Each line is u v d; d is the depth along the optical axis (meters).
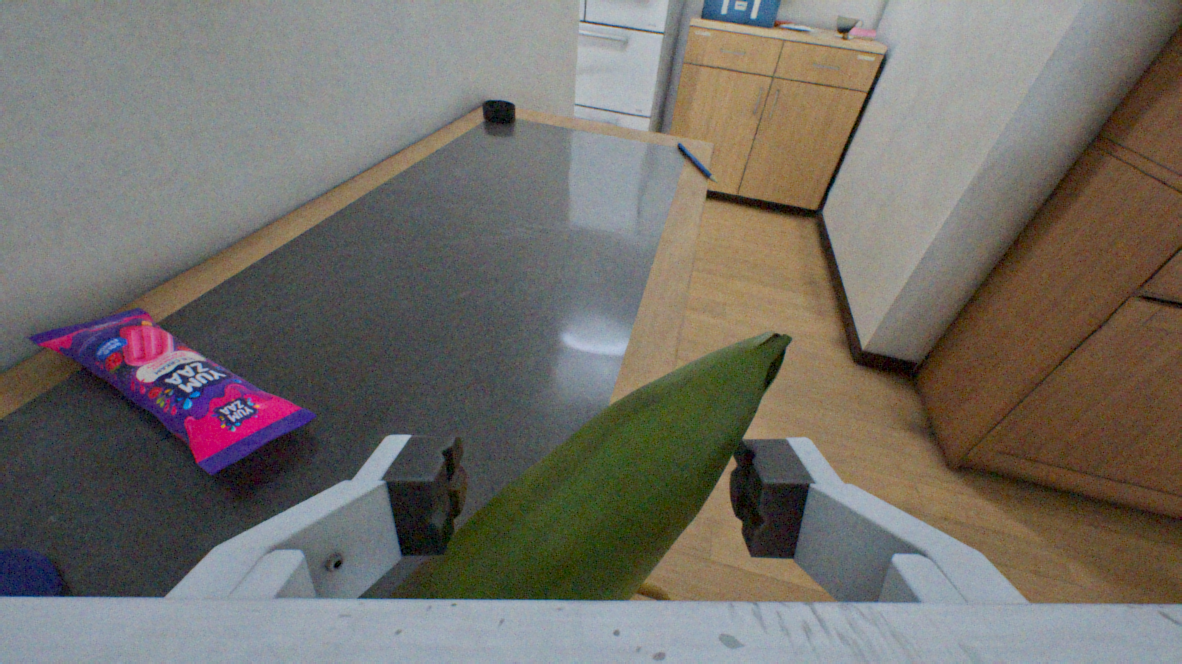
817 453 0.090
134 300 0.376
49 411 0.291
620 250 0.513
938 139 1.610
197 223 0.417
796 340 1.921
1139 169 1.087
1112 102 1.183
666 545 0.086
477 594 0.079
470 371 0.352
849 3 2.551
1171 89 1.053
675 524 0.084
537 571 0.078
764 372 0.091
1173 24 1.073
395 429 0.306
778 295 2.167
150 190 0.375
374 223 0.504
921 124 1.766
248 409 0.276
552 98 1.255
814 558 0.084
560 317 0.413
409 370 0.347
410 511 0.085
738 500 0.097
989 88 1.381
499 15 0.866
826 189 2.816
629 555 0.080
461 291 0.427
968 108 1.468
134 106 0.352
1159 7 1.062
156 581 0.226
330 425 0.304
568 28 1.250
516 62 0.984
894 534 0.070
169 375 0.279
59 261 0.330
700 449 0.084
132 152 0.357
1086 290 1.147
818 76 2.379
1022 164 1.311
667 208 0.607
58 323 0.337
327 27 0.503
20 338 0.319
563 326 0.404
